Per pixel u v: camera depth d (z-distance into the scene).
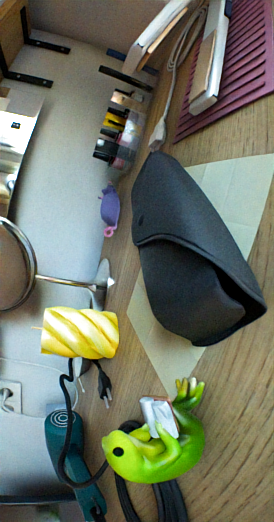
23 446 0.422
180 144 0.182
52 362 0.433
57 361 0.438
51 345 0.200
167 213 0.098
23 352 0.403
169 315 0.087
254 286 0.069
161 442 0.075
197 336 0.101
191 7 0.209
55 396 0.446
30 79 0.315
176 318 0.084
